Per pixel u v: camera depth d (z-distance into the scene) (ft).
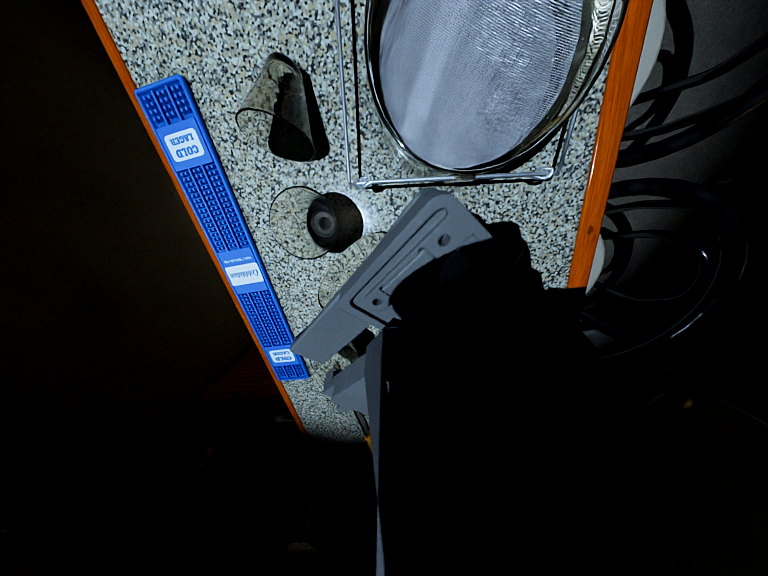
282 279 1.257
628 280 4.368
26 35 2.322
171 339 3.339
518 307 0.168
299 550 2.255
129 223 3.014
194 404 3.353
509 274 0.176
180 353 3.440
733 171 3.477
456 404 0.164
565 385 0.221
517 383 0.187
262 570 2.696
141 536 2.351
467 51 0.773
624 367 2.340
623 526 1.971
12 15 2.245
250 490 3.606
